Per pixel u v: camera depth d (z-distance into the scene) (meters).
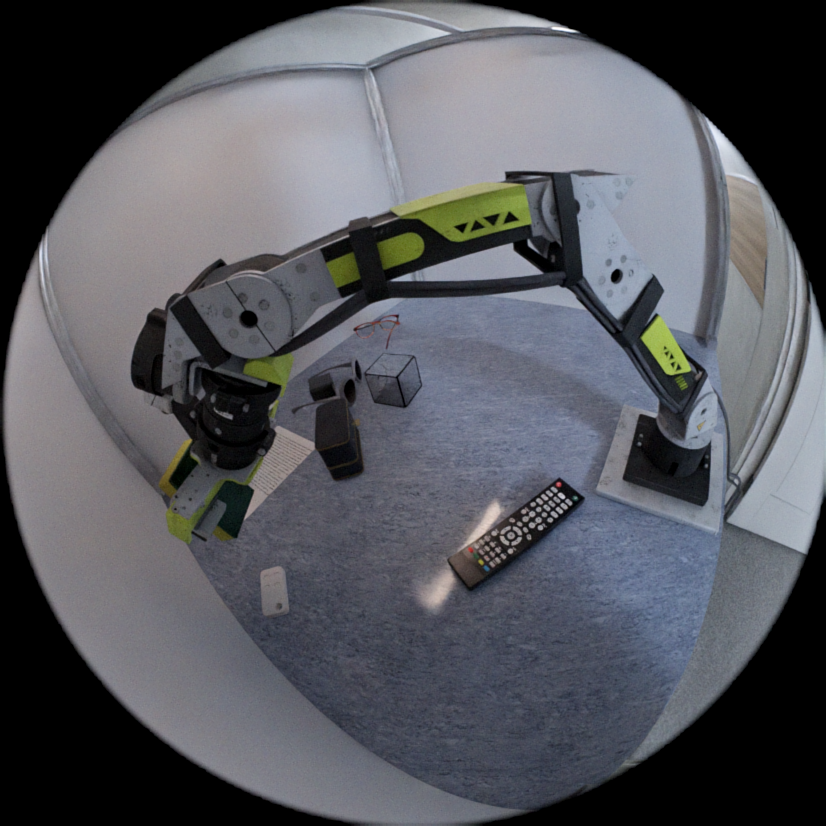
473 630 0.340
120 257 0.431
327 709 0.282
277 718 0.189
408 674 0.311
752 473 0.796
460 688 0.288
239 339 0.189
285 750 0.138
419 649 0.333
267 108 0.526
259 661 0.302
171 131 0.375
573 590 0.346
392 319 1.029
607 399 0.578
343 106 0.679
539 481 0.481
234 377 0.217
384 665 0.323
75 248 0.324
